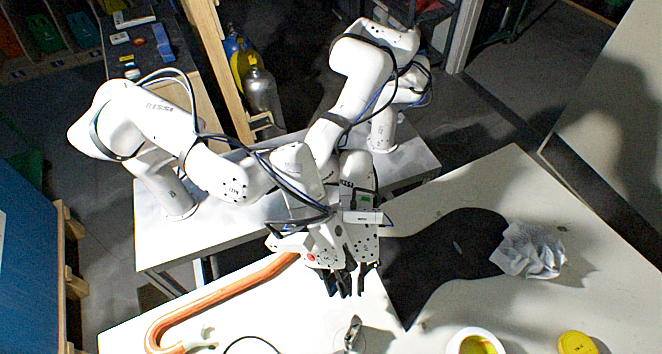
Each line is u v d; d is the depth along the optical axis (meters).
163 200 1.080
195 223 1.152
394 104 1.196
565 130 1.967
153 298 1.845
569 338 0.713
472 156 2.239
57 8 2.924
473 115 2.478
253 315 0.779
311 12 3.455
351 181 0.722
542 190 0.974
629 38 1.506
